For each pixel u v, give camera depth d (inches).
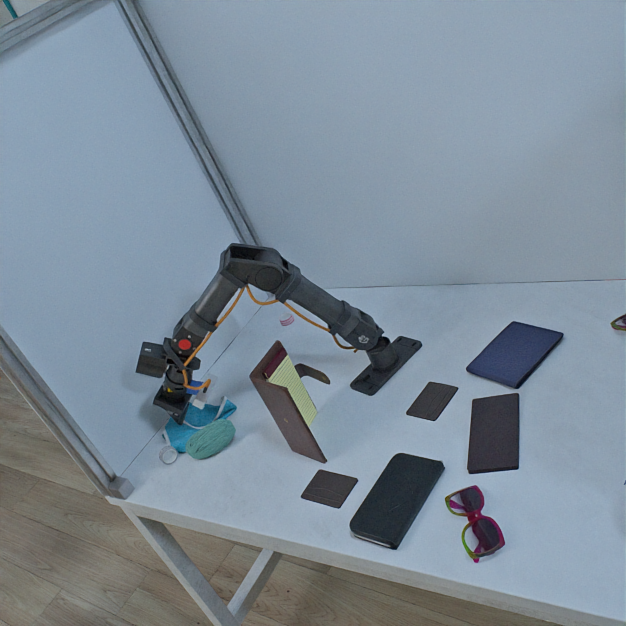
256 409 70.04
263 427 67.35
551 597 43.18
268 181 77.04
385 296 77.00
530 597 43.70
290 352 75.66
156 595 98.79
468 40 56.83
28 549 117.98
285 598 89.82
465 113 60.94
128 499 66.79
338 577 89.18
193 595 76.17
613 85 53.70
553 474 50.19
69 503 123.57
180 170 76.24
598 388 54.82
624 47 51.68
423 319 70.92
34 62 63.13
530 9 53.12
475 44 56.76
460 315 69.05
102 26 68.63
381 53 61.16
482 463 52.84
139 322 72.02
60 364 65.11
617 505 46.31
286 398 56.65
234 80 70.59
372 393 64.61
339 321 62.96
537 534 46.94
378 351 65.47
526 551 46.27
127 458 70.87
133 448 71.44
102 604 101.47
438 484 53.56
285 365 62.31
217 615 77.52
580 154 58.35
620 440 50.23
